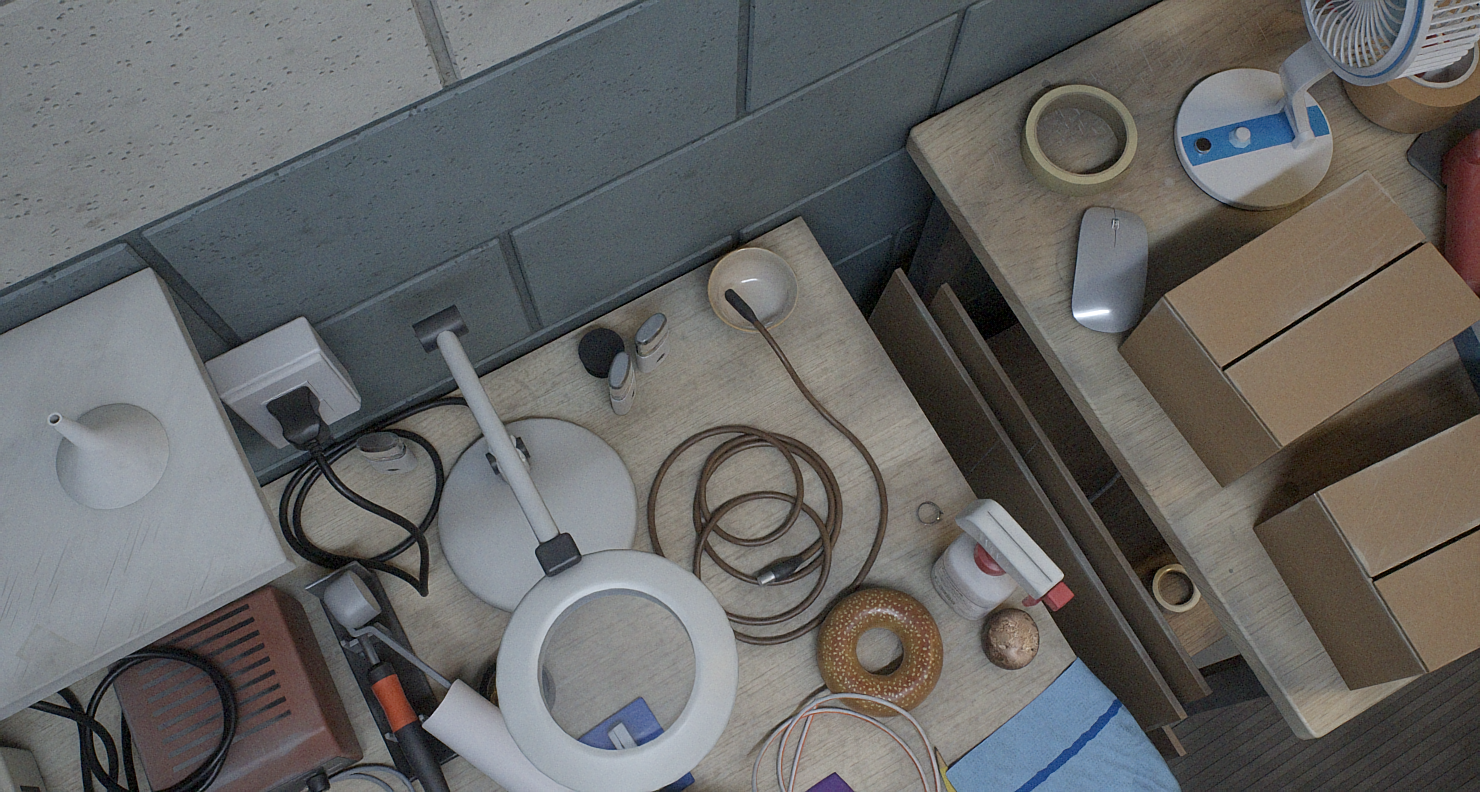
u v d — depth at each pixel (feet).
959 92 3.905
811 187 3.953
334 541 3.723
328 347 3.240
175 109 2.257
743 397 3.876
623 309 3.954
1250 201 3.803
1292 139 3.858
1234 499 3.572
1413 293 3.338
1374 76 3.177
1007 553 3.135
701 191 3.584
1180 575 5.586
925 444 3.843
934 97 3.876
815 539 3.750
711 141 3.359
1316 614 3.417
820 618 3.662
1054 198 3.839
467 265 3.269
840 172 3.968
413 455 3.751
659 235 3.692
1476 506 3.172
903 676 3.536
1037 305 3.735
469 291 3.397
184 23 2.098
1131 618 4.249
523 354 3.937
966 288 5.837
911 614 3.576
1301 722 3.405
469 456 3.748
